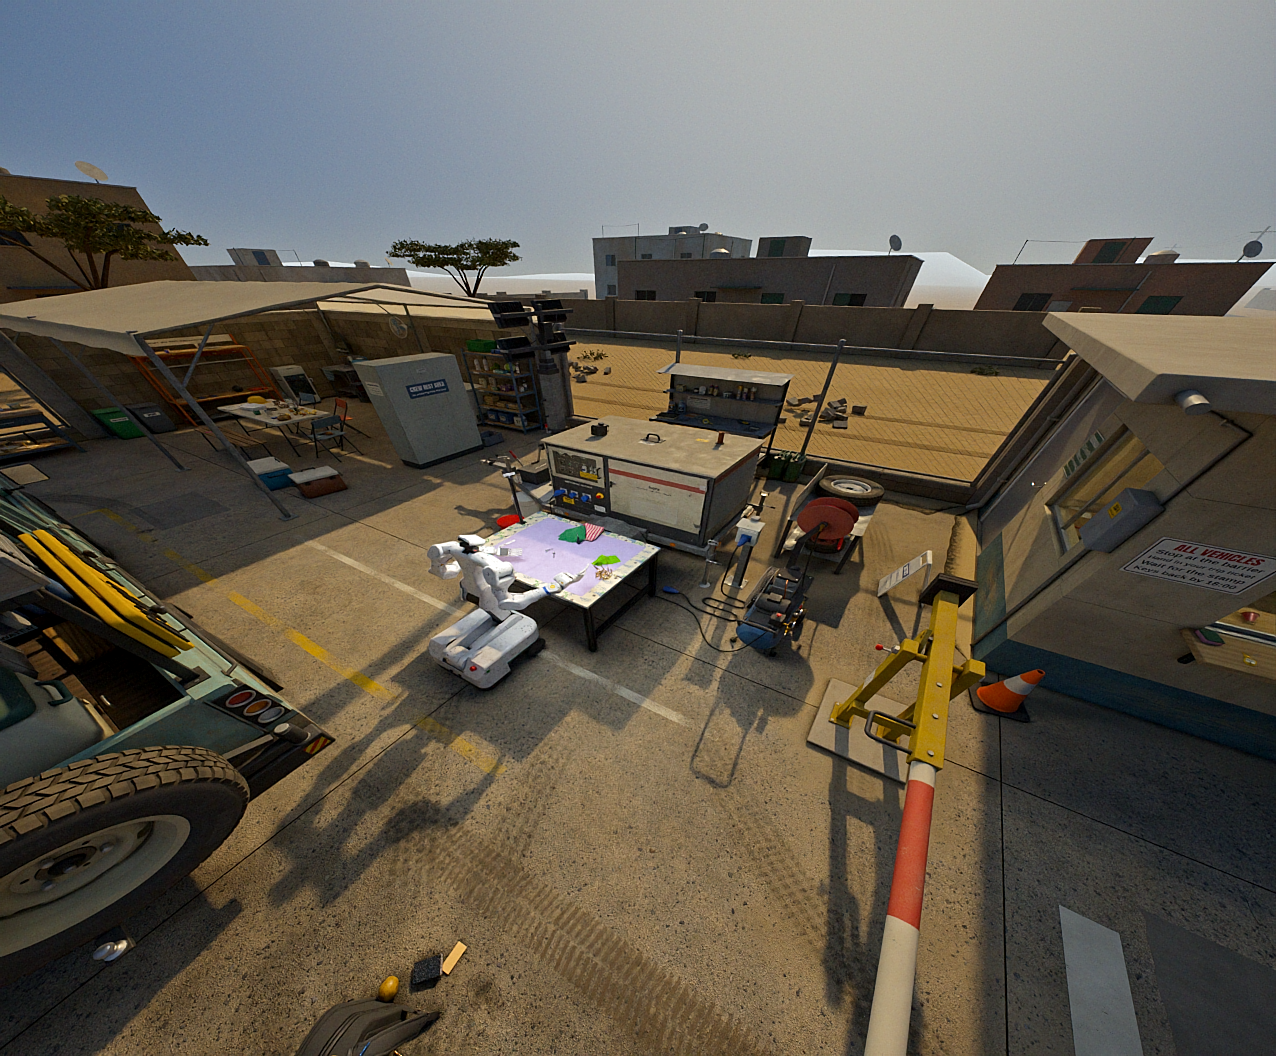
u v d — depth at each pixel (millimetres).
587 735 2580
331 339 9347
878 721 2348
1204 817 2195
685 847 2074
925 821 1375
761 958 1736
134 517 4903
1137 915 1856
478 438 6709
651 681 2926
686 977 1688
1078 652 2597
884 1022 1005
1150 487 2177
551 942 1776
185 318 3719
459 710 2727
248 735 1784
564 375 7014
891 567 4088
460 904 1883
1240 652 2062
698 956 1741
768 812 2210
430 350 8125
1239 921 1839
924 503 5249
